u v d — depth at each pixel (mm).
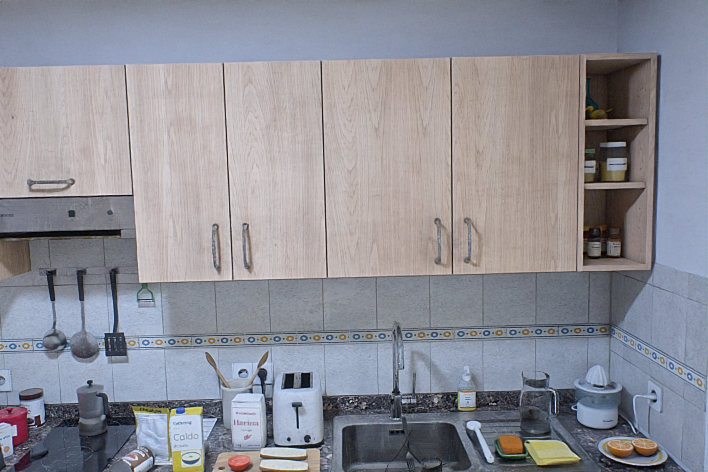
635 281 2118
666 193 1910
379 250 1956
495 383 2346
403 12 2199
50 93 1887
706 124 1692
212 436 2122
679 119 1826
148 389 2326
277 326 2308
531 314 2319
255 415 1982
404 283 2298
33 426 2216
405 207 1943
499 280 2303
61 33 2187
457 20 2205
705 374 1717
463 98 1910
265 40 2201
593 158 2248
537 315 2320
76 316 2291
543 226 1957
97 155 1910
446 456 2194
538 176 1939
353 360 2327
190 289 2288
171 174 1920
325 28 2200
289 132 1912
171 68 1885
